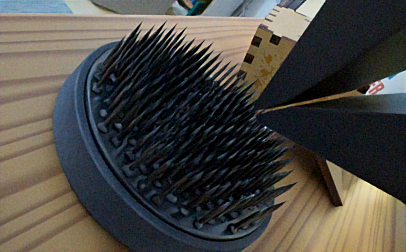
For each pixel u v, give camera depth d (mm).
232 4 2001
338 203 168
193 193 89
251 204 95
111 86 91
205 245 83
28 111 87
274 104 64
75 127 81
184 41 169
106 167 78
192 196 88
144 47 101
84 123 81
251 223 96
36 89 93
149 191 80
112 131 83
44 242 71
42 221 73
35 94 92
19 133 82
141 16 157
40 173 80
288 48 138
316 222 149
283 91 59
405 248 197
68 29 117
